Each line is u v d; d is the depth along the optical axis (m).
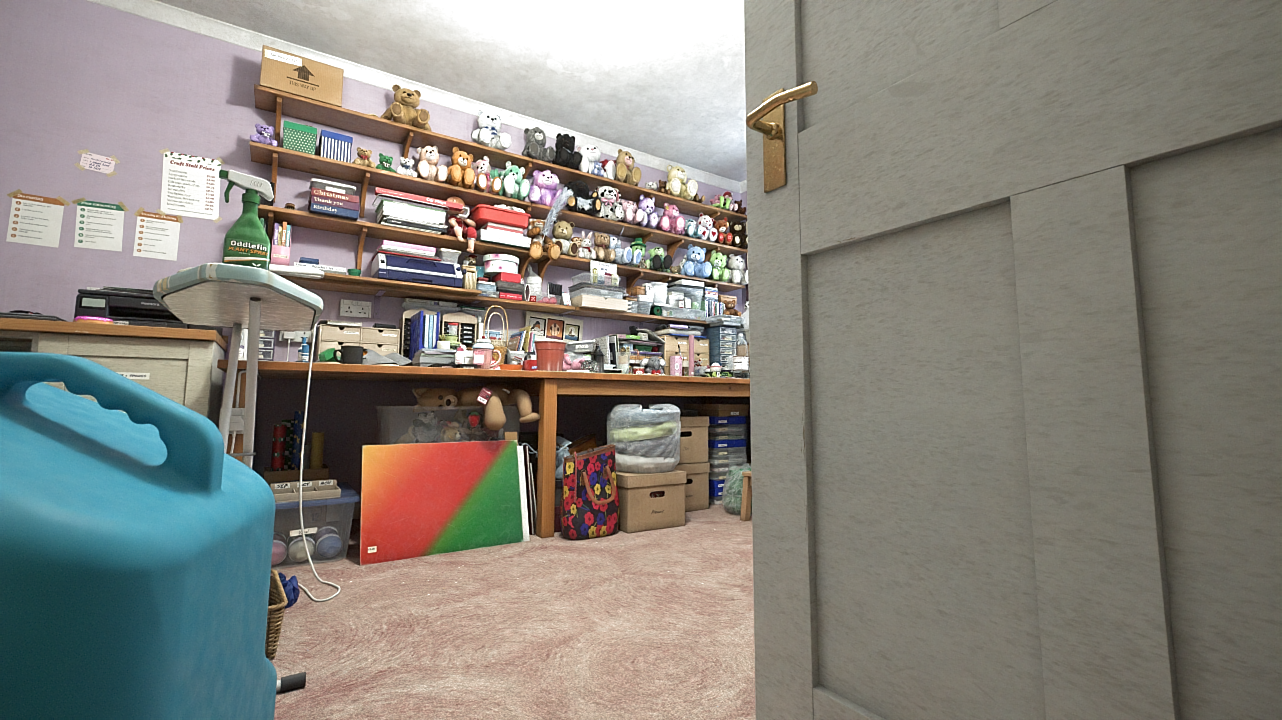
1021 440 0.545
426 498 2.237
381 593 1.747
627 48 2.872
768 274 0.824
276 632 1.301
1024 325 0.537
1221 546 0.428
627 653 1.335
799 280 0.774
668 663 1.285
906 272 0.656
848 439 0.709
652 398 3.968
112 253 2.422
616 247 3.711
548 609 1.615
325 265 2.876
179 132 2.586
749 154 0.874
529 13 2.618
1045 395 0.519
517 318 3.443
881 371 0.676
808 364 0.765
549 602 1.671
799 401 0.761
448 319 3.085
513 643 1.388
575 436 3.600
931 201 0.622
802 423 0.754
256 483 0.664
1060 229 0.517
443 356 2.566
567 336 3.612
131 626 0.405
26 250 2.278
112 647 0.394
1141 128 0.473
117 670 0.396
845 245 0.730
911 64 0.667
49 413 0.537
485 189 3.129
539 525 2.472
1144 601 0.453
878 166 0.681
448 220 3.109
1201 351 0.444
